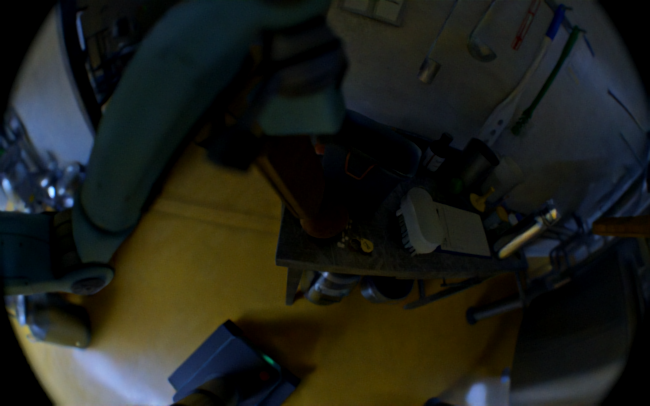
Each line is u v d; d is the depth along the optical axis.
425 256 0.435
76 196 0.095
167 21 0.059
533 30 0.255
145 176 0.118
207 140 1.564
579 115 0.392
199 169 1.512
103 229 0.116
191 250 1.142
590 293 0.289
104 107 1.763
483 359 1.027
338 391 0.856
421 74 0.453
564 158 0.612
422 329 1.151
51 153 0.588
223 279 1.102
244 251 1.236
